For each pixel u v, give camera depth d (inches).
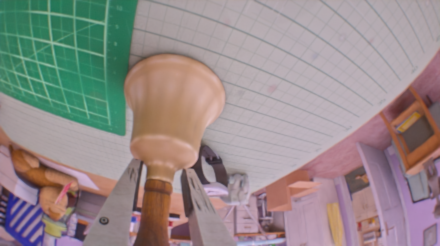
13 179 10.67
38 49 3.54
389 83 4.63
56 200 11.70
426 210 36.63
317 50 4.08
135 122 4.01
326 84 4.95
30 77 4.33
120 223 2.08
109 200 2.37
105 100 5.49
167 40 4.00
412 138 43.20
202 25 3.72
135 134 3.74
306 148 8.07
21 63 3.75
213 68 4.69
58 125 6.95
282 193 76.14
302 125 6.62
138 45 4.06
